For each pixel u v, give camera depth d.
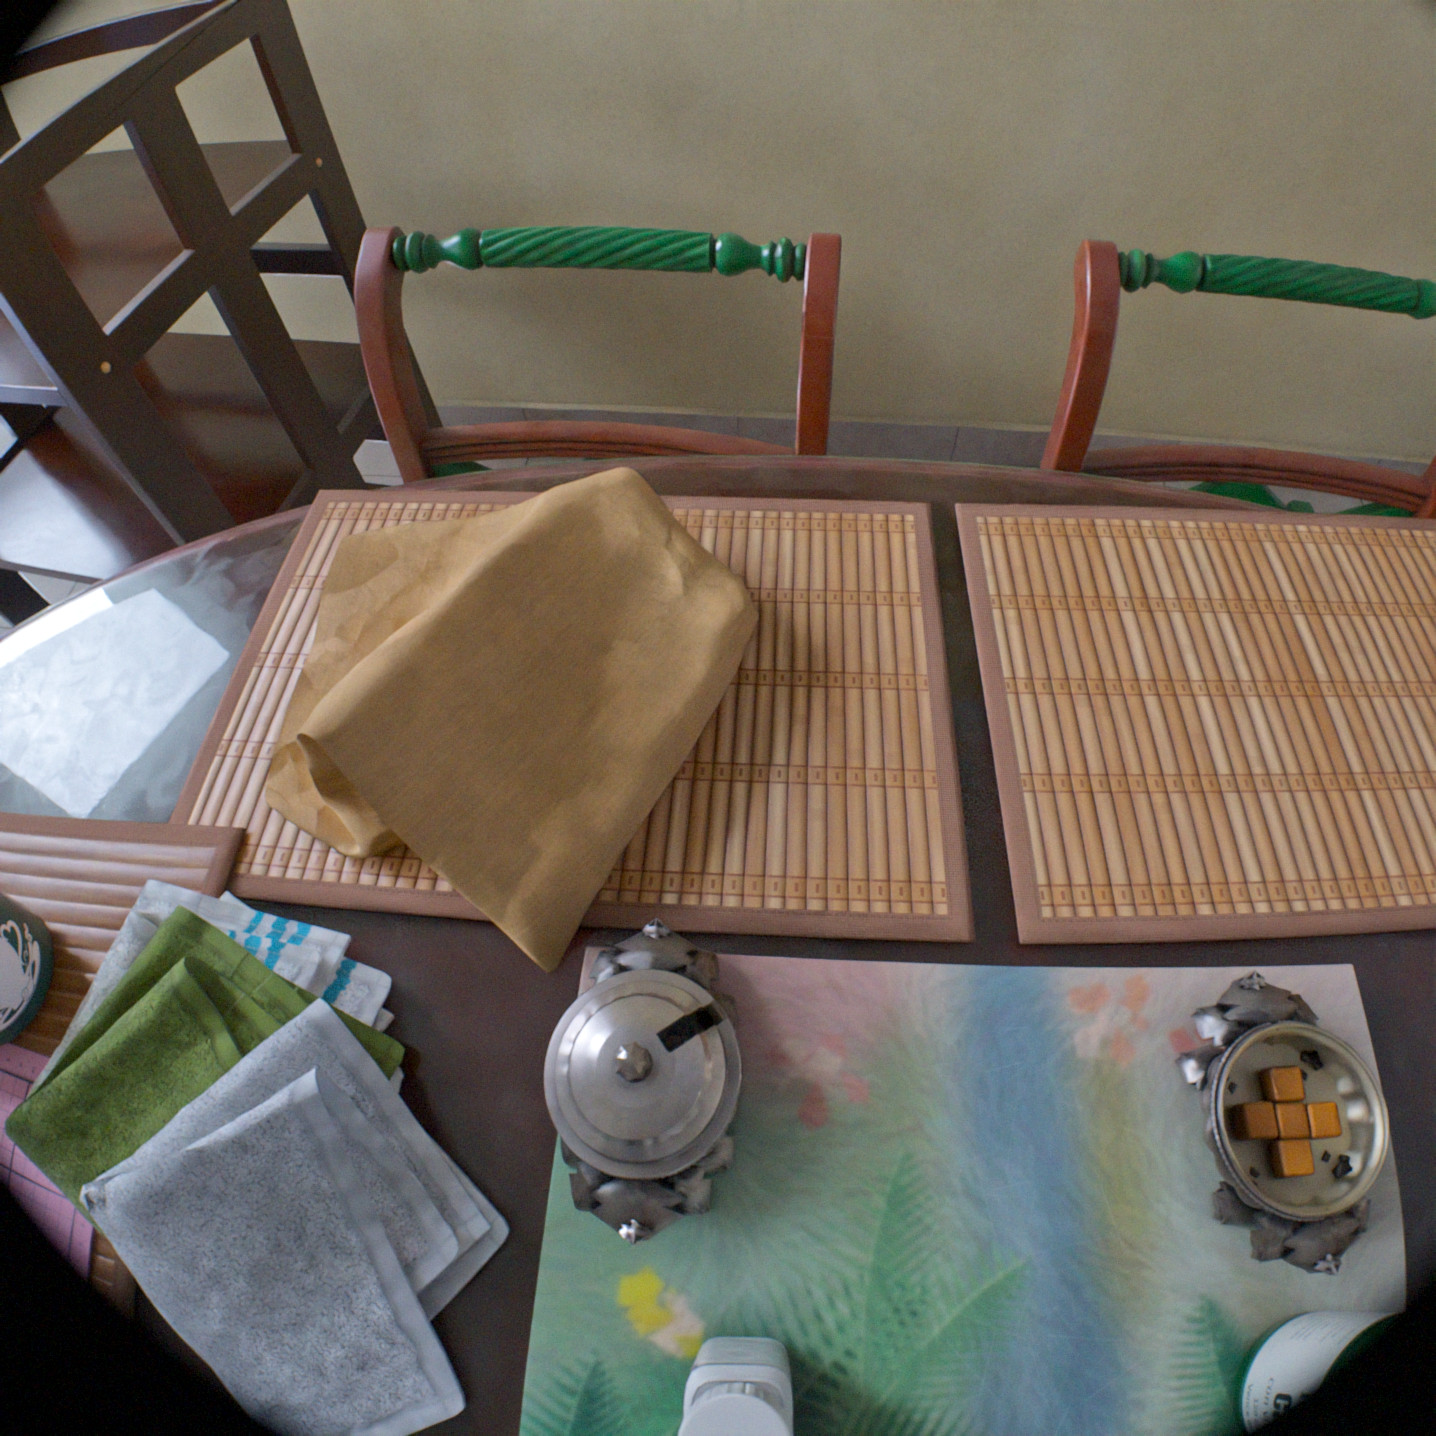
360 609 0.508
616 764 0.414
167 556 0.566
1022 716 0.472
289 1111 0.304
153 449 0.777
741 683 0.487
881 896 0.412
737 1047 0.335
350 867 0.422
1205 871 0.416
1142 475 0.746
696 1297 0.309
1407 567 0.536
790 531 0.557
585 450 0.771
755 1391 0.232
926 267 1.343
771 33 1.067
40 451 1.106
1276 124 1.084
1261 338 1.381
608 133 1.198
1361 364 1.395
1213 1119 0.317
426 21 1.069
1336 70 1.006
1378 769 0.447
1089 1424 0.275
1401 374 1.399
